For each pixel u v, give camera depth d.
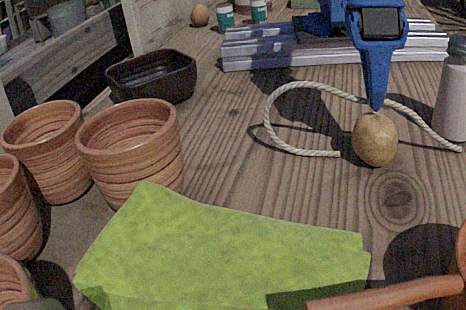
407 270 0.254
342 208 0.318
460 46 0.316
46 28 0.994
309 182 0.351
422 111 0.428
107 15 0.826
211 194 0.355
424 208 0.301
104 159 0.277
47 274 0.291
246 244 0.266
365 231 0.292
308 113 0.455
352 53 0.554
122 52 0.983
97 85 1.094
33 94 0.626
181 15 0.831
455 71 0.330
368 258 0.263
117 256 0.268
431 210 0.298
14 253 0.271
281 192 0.345
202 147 0.423
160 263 0.265
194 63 0.490
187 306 0.238
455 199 0.303
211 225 0.291
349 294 0.171
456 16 3.580
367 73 0.336
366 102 0.336
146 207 0.283
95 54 0.798
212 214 0.301
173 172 0.313
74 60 0.731
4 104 0.381
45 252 0.313
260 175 0.369
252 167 0.381
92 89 1.075
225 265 0.257
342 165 0.365
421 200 0.310
